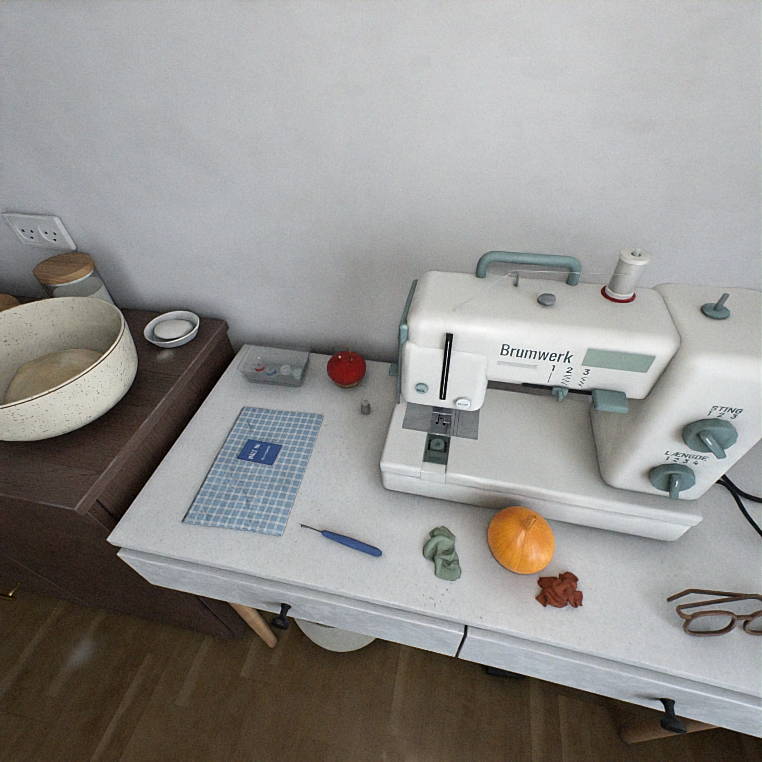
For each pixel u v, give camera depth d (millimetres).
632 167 521
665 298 443
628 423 471
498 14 450
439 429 602
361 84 520
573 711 1019
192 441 698
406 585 527
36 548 796
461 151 548
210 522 591
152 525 594
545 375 440
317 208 646
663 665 464
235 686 1070
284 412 732
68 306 697
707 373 378
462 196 588
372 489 624
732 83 451
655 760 958
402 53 490
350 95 531
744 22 419
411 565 545
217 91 562
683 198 534
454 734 994
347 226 657
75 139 655
